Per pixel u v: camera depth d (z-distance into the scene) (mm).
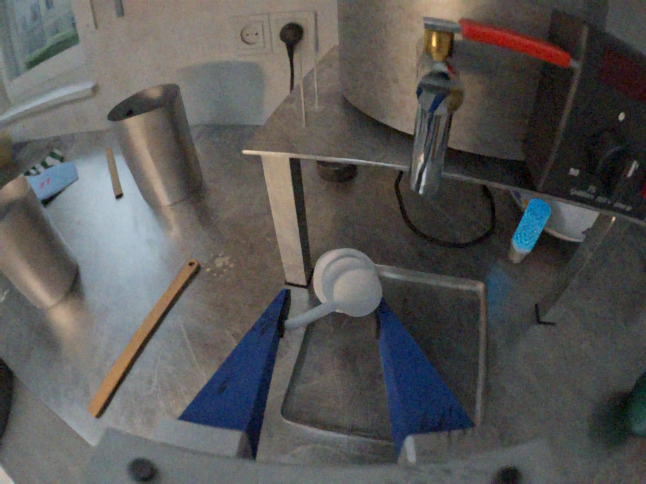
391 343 124
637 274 357
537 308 343
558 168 156
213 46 558
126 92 678
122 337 345
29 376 289
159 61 600
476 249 416
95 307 373
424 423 83
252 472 54
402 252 419
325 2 456
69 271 392
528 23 134
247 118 680
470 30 119
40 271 333
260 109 656
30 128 853
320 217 467
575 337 311
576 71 112
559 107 137
